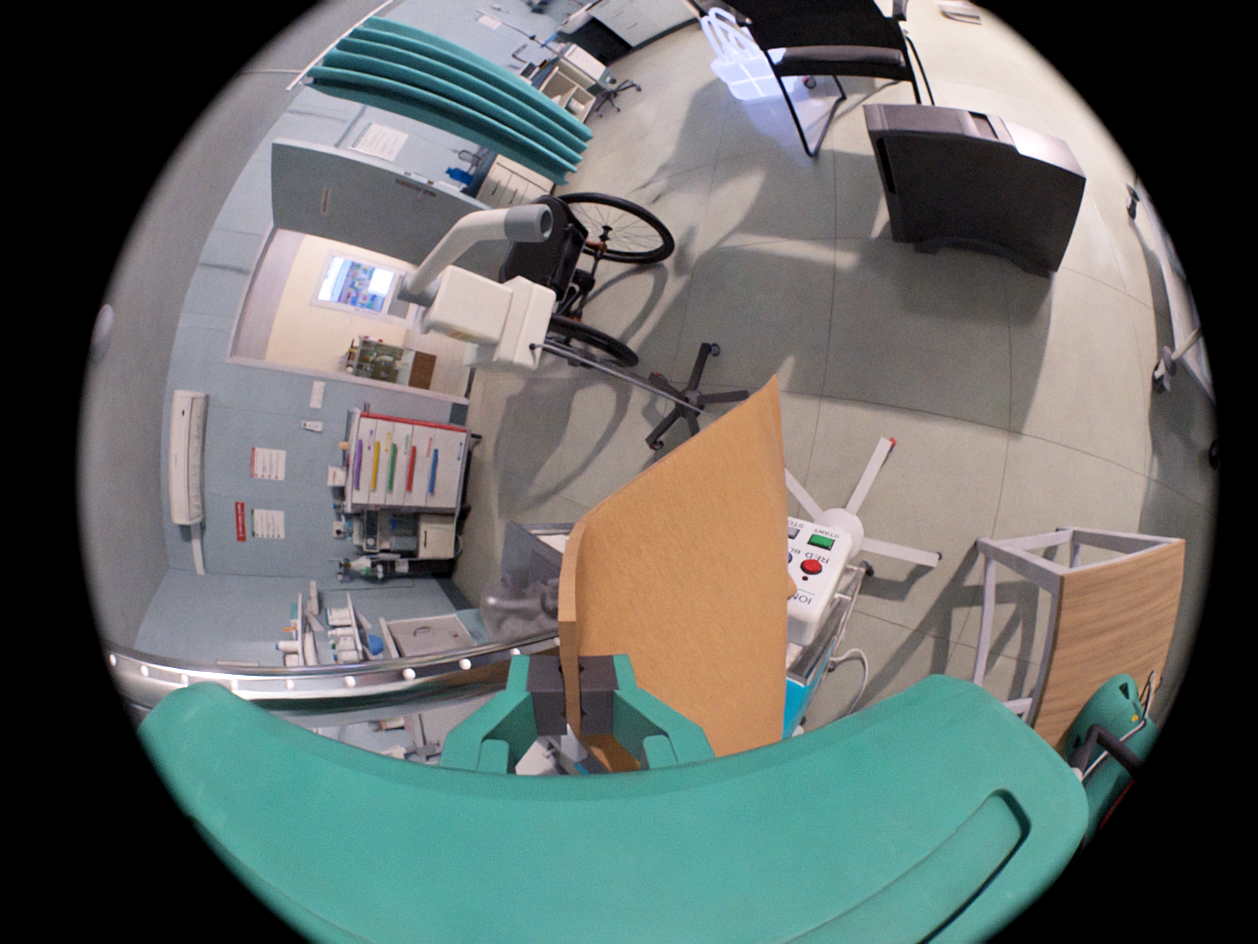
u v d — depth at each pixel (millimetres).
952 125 296
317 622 1388
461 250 300
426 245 1807
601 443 1598
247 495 1381
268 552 1541
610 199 983
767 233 1125
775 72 612
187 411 801
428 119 896
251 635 985
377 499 1865
